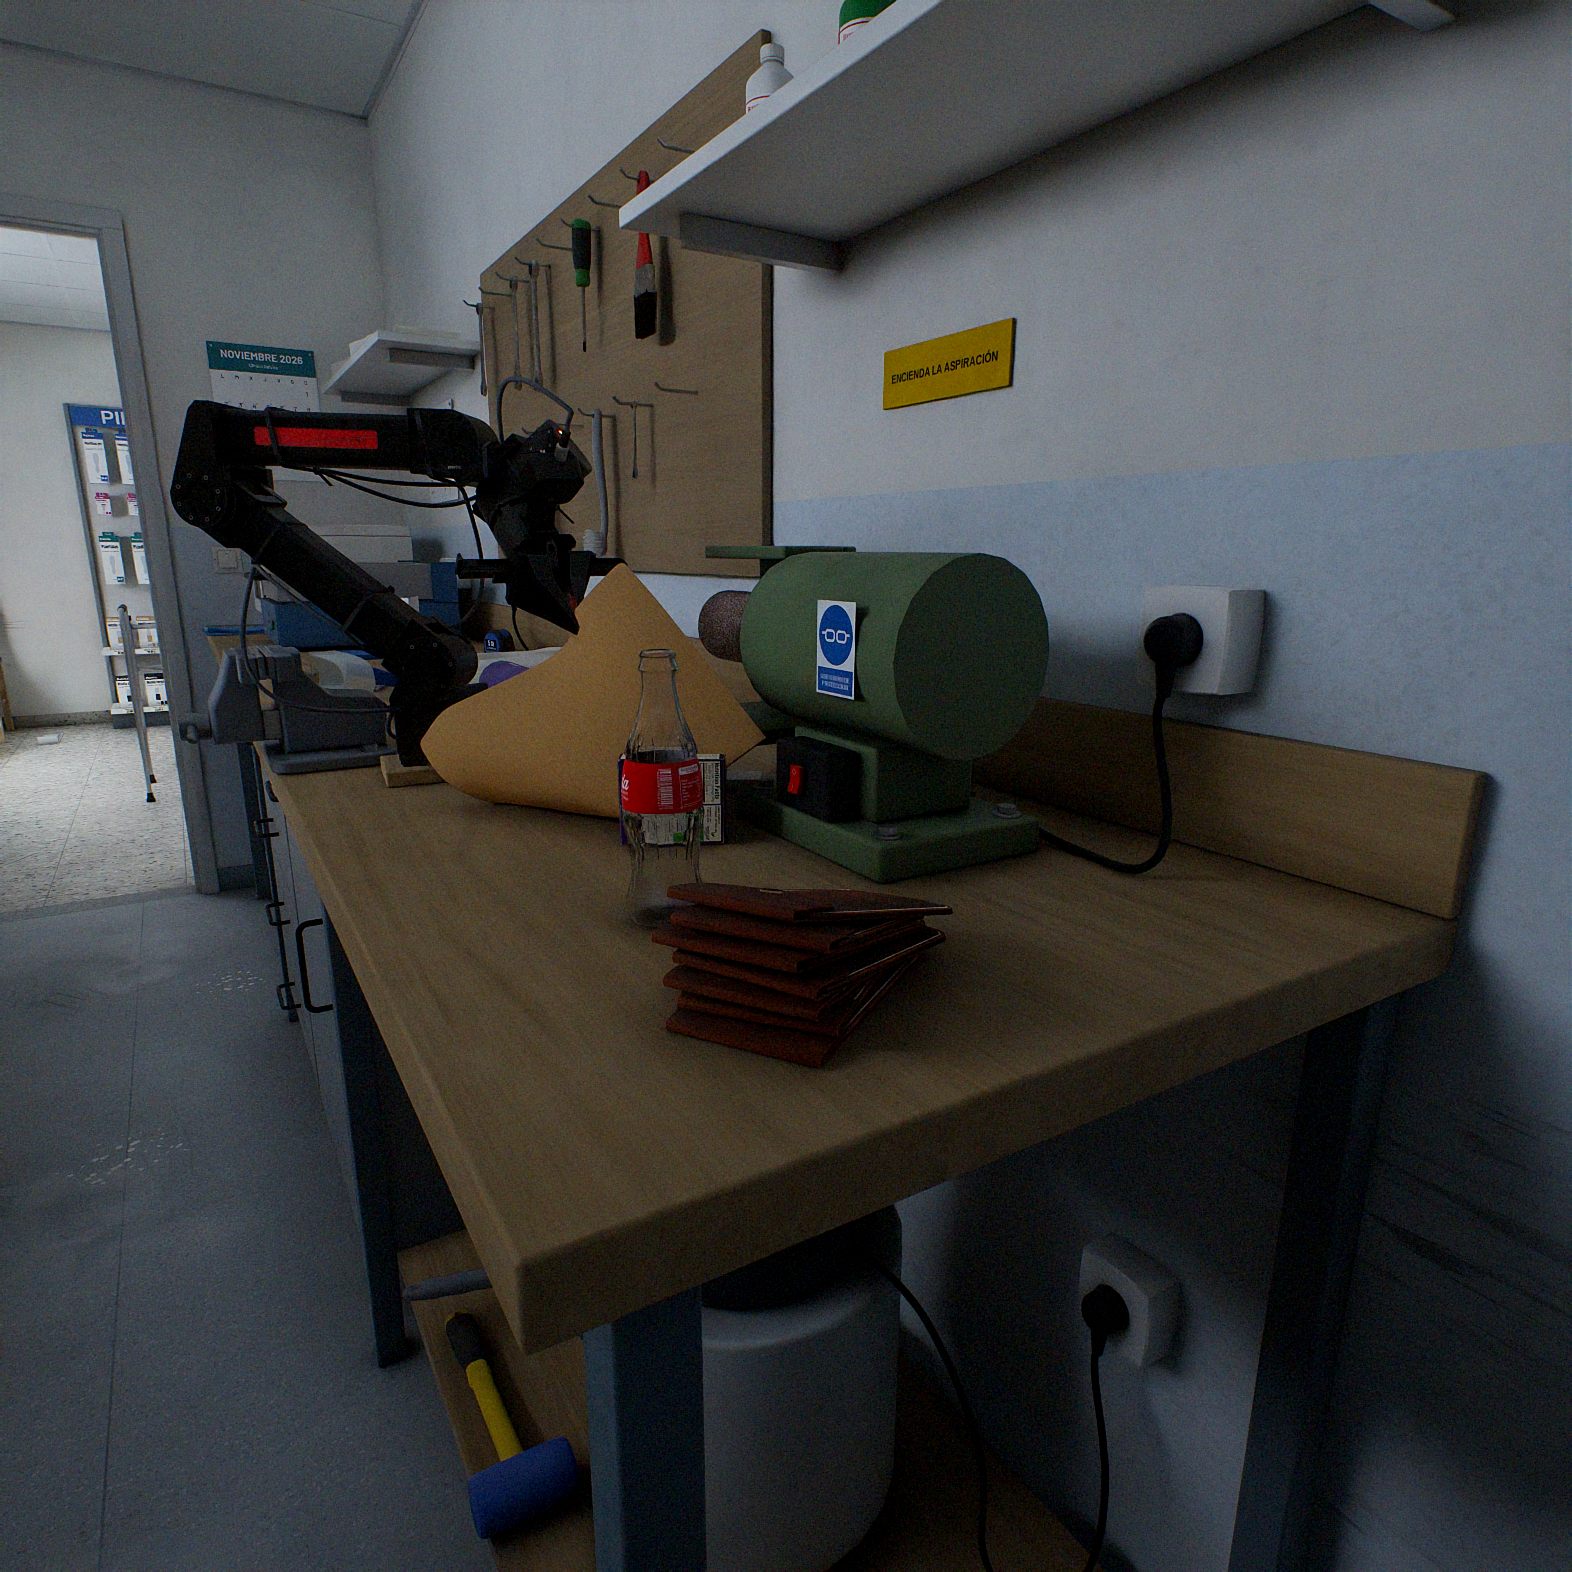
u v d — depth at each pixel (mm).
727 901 481
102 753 5580
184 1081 2154
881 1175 417
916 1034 494
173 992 2585
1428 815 650
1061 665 932
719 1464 868
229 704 1049
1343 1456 784
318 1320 1489
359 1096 1302
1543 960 622
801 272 1212
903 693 685
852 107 786
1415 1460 734
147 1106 2057
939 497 1049
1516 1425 670
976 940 614
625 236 1581
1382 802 675
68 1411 1330
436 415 936
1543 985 623
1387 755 681
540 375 1895
